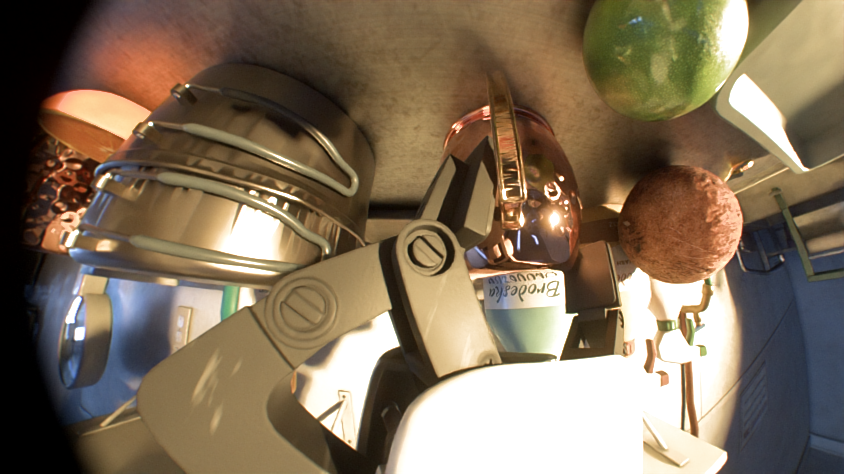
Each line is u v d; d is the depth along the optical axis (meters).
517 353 0.074
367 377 0.242
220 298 0.207
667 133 0.100
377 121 0.090
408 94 0.078
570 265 0.081
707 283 0.302
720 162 0.120
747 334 0.412
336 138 0.072
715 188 0.086
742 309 0.445
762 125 0.053
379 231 0.249
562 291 0.149
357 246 0.100
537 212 0.068
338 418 0.185
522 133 0.077
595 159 0.137
